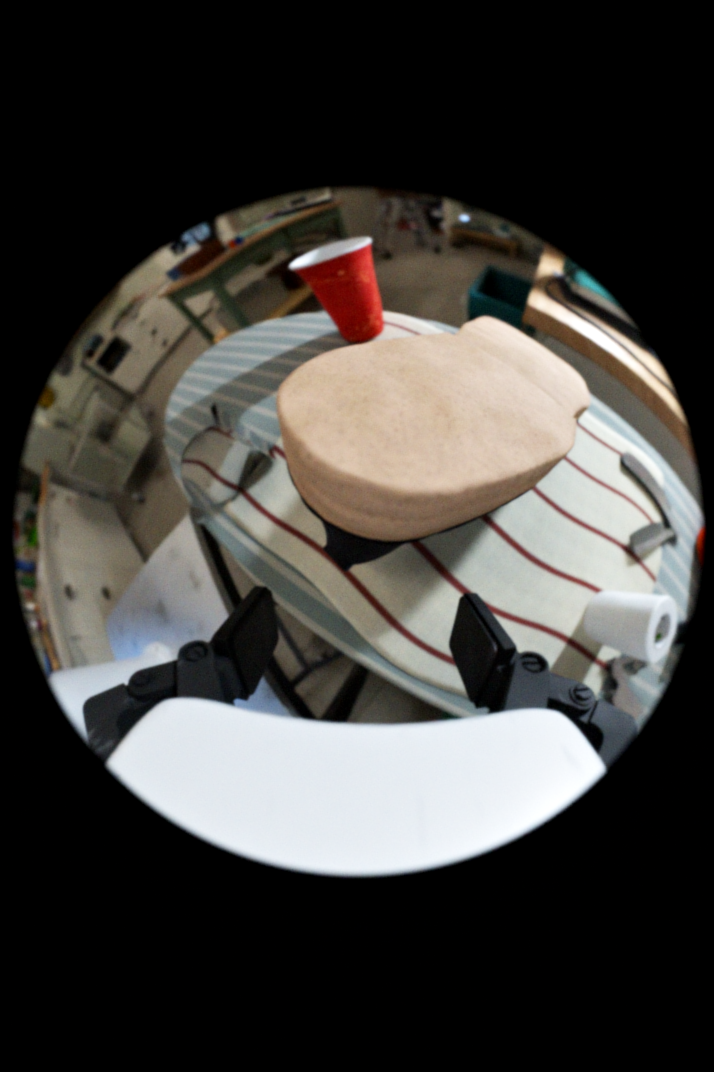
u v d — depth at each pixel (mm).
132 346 1490
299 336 247
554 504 160
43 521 628
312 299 1574
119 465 1417
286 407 56
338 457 50
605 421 154
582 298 166
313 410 56
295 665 1094
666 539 119
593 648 131
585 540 149
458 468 53
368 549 100
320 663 872
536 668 54
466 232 1237
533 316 201
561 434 69
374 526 62
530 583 156
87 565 822
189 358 1836
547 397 82
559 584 150
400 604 174
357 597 181
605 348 156
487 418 64
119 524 1432
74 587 638
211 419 251
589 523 149
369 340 221
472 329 113
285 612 1147
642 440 139
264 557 204
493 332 118
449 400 65
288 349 246
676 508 116
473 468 53
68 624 476
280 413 55
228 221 1197
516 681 50
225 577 280
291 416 55
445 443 56
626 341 144
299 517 202
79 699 92
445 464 53
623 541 137
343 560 137
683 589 100
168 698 51
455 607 166
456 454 55
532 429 66
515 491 70
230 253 617
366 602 179
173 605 262
